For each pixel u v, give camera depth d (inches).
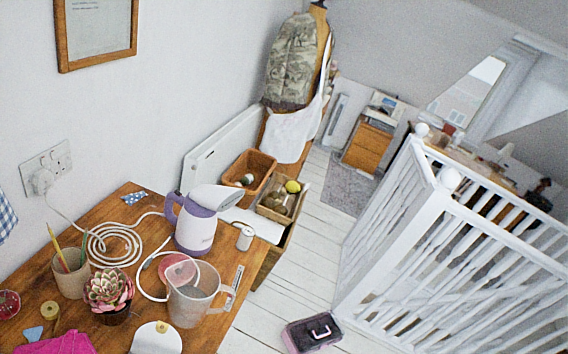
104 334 22.62
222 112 57.74
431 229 91.41
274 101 66.14
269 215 58.95
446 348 48.43
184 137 47.27
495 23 41.64
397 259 45.12
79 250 23.99
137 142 35.73
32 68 18.25
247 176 66.21
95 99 25.61
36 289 24.93
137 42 26.11
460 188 81.78
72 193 29.54
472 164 71.32
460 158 74.23
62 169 26.01
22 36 16.14
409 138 52.84
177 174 52.14
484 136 86.14
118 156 33.64
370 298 124.91
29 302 23.94
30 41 16.86
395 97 101.04
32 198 24.84
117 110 29.24
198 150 49.58
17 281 25.30
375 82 99.64
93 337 22.35
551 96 51.53
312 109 63.59
